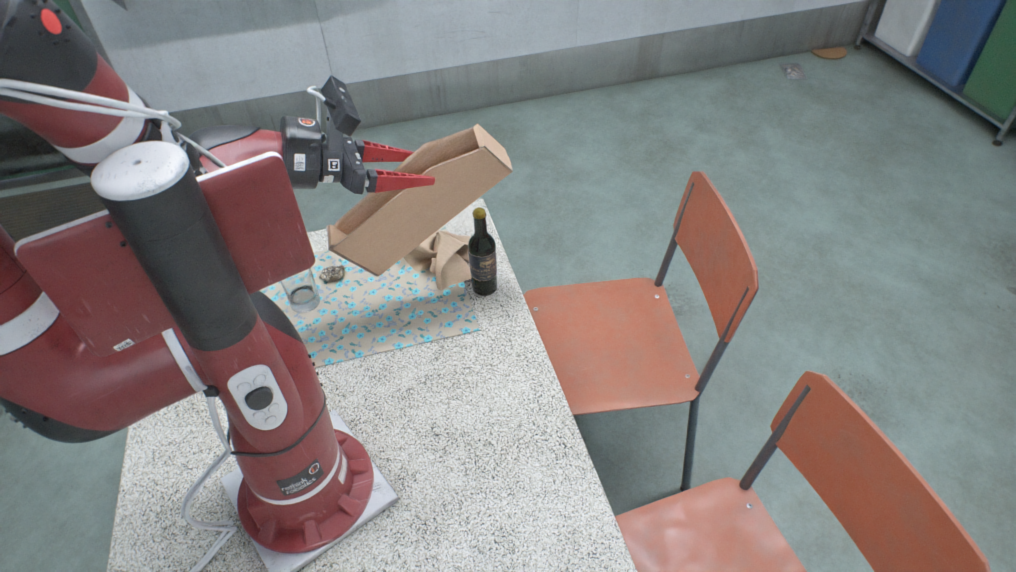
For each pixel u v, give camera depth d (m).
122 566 0.957
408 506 1.006
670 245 1.609
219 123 2.938
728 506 1.288
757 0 3.223
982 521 1.706
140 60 2.668
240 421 0.800
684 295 2.305
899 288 2.292
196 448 1.091
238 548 0.969
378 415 1.124
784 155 2.869
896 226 2.519
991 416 1.923
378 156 1.061
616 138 3.009
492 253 1.238
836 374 2.047
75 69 0.532
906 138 2.927
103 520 1.794
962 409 1.943
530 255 2.478
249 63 2.791
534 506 0.999
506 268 1.366
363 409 1.133
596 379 1.514
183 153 0.592
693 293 2.311
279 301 1.319
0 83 0.488
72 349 0.712
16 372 0.676
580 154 2.930
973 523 1.703
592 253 2.474
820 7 3.347
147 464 1.073
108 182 0.559
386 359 1.209
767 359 2.097
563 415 1.110
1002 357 2.070
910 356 2.085
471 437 1.087
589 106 3.212
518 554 0.948
